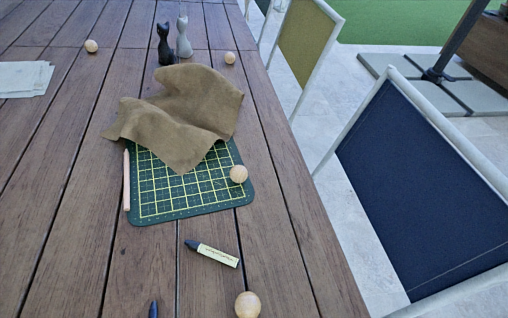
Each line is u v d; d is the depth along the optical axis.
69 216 0.424
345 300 0.376
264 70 0.807
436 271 0.503
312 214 0.469
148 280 0.370
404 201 0.583
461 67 2.782
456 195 0.482
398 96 0.624
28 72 0.670
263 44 2.716
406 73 2.443
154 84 0.701
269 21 3.175
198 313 0.348
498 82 2.390
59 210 0.430
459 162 0.482
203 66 0.603
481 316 1.099
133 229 0.419
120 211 0.439
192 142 0.512
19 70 0.673
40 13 0.943
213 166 0.521
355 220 1.363
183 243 0.411
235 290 0.371
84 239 0.401
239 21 1.062
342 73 2.445
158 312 0.339
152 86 0.694
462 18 2.667
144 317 0.339
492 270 0.415
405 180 0.585
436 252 0.506
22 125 0.553
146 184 0.477
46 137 0.536
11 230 0.400
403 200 0.586
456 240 0.475
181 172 0.501
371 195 0.676
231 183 0.496
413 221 0.558
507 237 0.406
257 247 0.418
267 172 0.527
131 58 0.782
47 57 0.743
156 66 0.764
